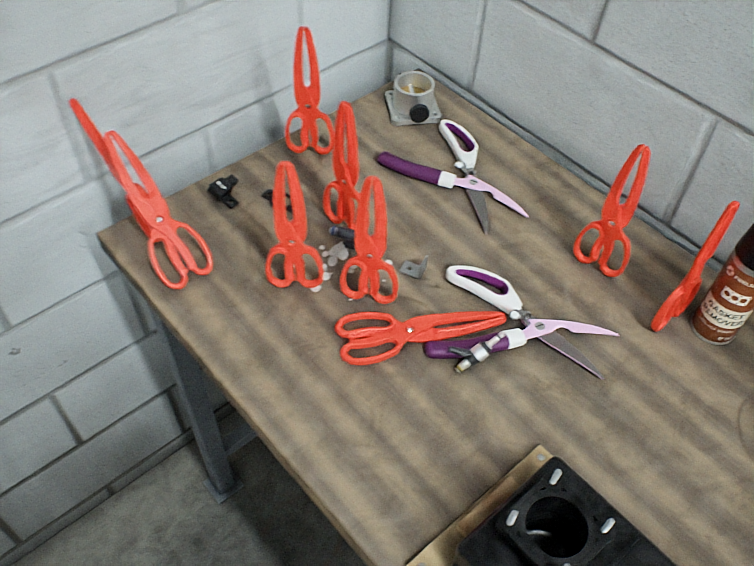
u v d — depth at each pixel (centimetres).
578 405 88.7
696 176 100.0
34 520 154.7
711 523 80.1
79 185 109.9
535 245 104.8
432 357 91.4
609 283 100.9
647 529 79.4
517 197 110.8
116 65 101.3
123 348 140.1
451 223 107.0
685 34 90.6
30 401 131.3
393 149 116.7
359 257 91.3
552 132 116.7
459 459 83.8
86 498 163.6
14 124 96.5
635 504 81.2
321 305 96.9
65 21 92.6
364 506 80.0
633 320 97.0
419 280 100.1
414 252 103.3
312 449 84.0
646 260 103.7
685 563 77.3
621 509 80.7
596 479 82.9
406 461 83.5
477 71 122.8
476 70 122.9
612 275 100.7
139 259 100.9
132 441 161.4
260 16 112.9
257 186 110.5
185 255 97.7
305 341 93.3
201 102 115.5
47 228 110.4
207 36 108.5
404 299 98.0
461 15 119.0
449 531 77.4
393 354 91.9
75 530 164.9
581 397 89.4
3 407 127.6
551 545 74.8
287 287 98.6
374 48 135.8
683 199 103.6
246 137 127.2
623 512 80.5
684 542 78.7
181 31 105.0
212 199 108.5
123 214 119.0
